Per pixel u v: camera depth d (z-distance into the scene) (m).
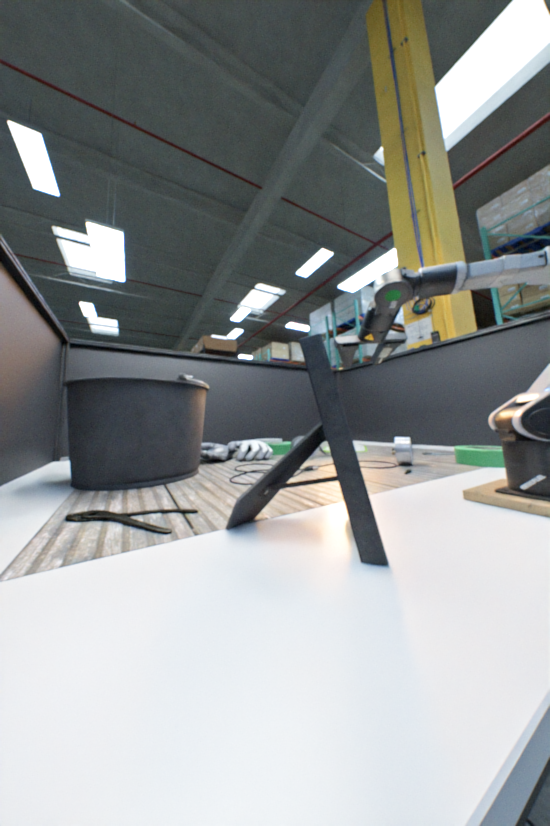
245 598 0.162
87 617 0.149
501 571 0.184
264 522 0.287
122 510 0.338
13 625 0.144
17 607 0.159
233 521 0.265
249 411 1.254
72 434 0.470
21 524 0.299
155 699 0.103
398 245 2.286
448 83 4.218
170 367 1.100
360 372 1.444
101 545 0.239
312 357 0.227
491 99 4.382
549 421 0.300
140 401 0.465
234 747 0.087
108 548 0.232
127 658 0.122
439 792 0.076
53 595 0.170
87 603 0.161
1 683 0.112
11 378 0.533
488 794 0.075
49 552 0.227
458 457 0.633
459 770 0.080
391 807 0.073
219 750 0.087
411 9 2.403
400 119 2.303
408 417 1.186
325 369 0.222
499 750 0.085
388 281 0.395
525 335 0.844
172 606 0.157
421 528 0.261
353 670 0.113
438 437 1.069
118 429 0.451
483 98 4.427
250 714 0.097
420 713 0.096
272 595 0.164
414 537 0.241
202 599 0.162
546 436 0.300
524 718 0.094
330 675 0.111
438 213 2.026
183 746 0.088
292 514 0.310
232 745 0.088
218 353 3.207
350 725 0.093
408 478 0.484
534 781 0.086
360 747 0.087
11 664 0.120
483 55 3.903
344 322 8.652
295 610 0.151
